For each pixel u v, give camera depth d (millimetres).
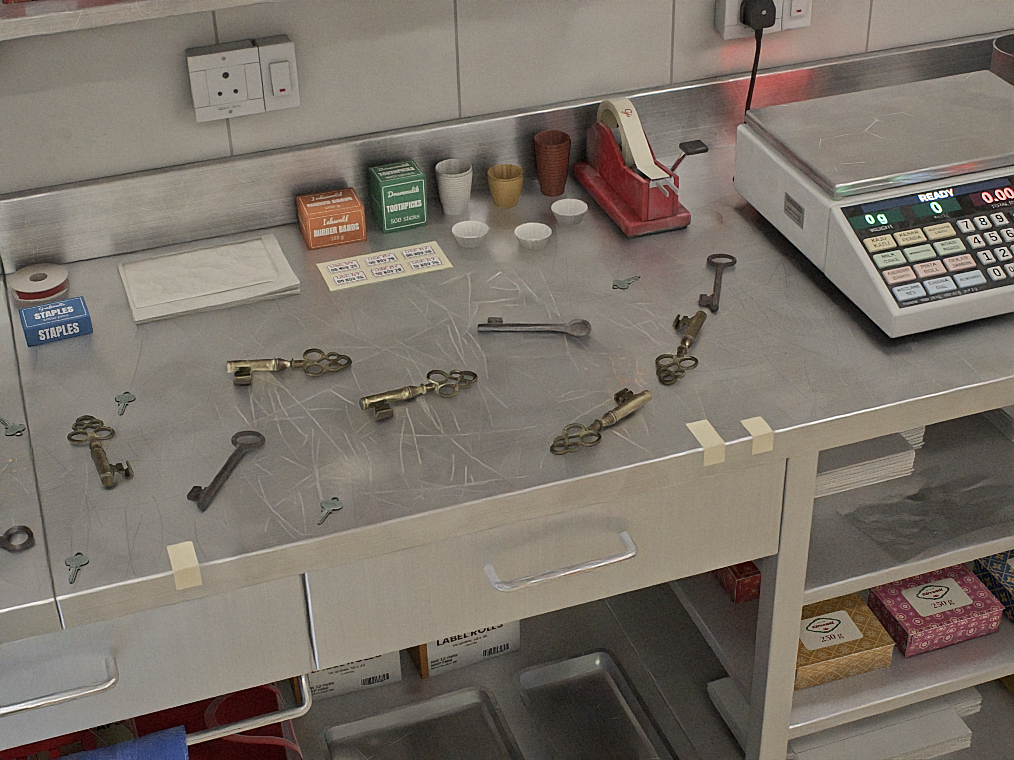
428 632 1629
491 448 1604
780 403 1660
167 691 1552
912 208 1818
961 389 1677
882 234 1789
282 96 1906
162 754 1586
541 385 1699
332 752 2218
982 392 1690
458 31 1979
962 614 2019
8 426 1653
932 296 1740
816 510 1923
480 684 2332
